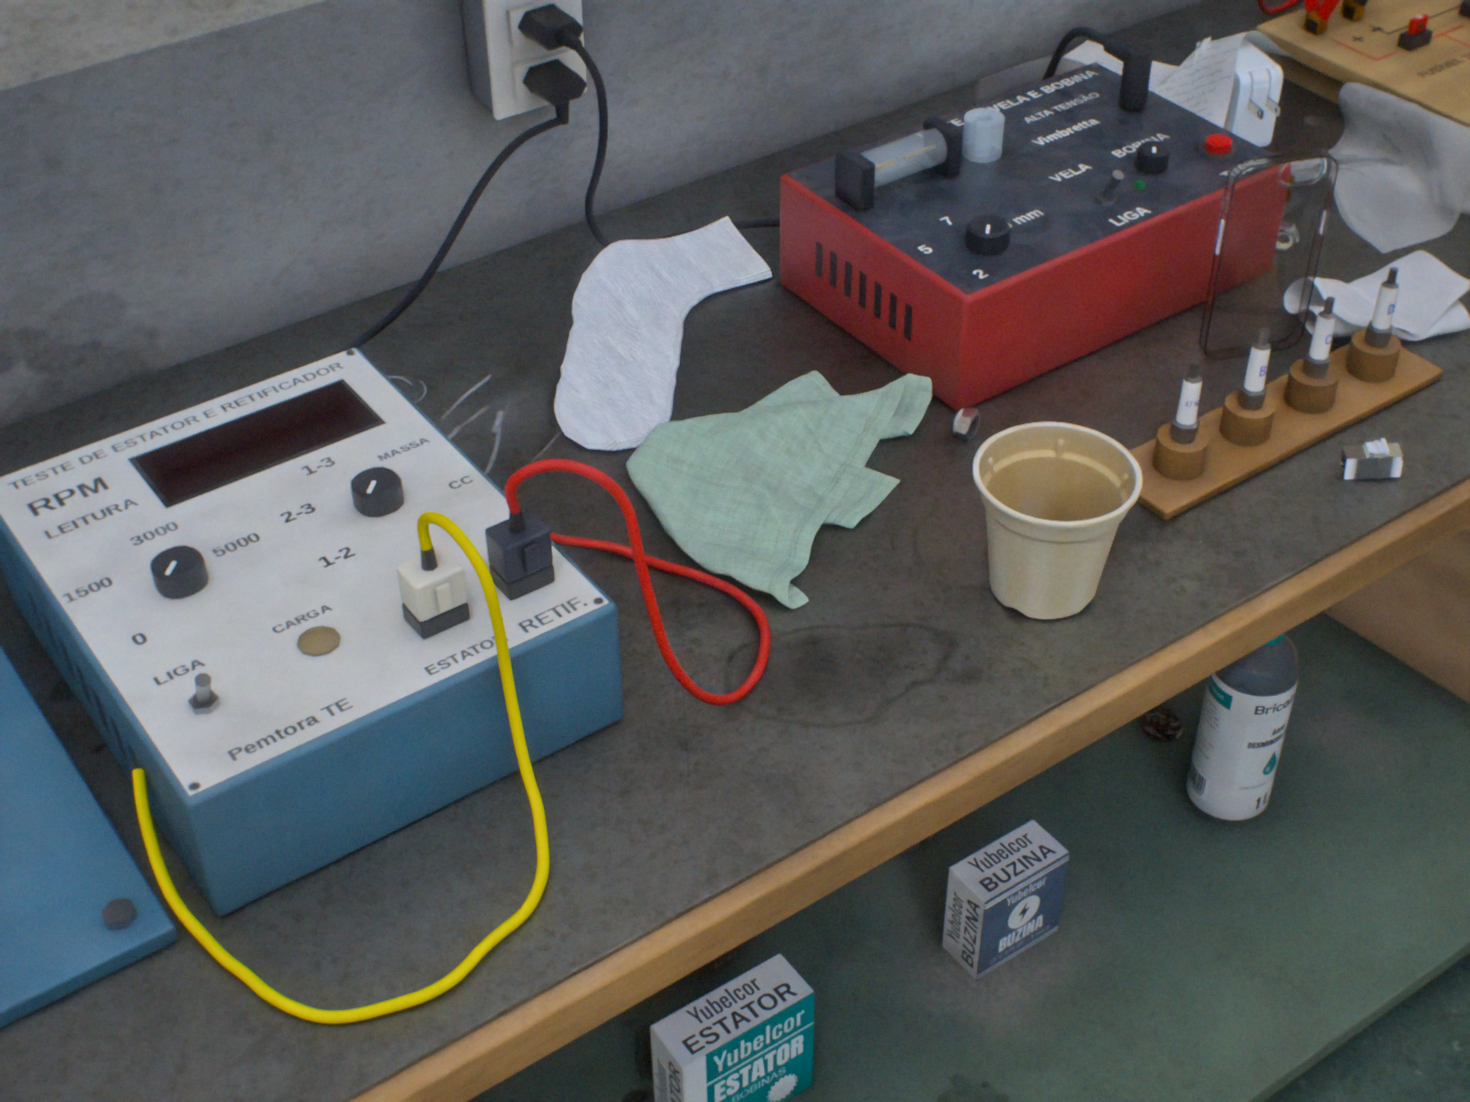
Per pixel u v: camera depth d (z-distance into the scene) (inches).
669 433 47.62
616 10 55.07
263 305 53.32
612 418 49.67
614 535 46.55
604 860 38.69
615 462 48.77
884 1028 67.75
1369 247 56.39
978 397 50.26
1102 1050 66.97
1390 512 46.95
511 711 38.44
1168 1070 66.32
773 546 45.85
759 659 42.79
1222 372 51.57
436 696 37.82
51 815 39.12
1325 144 61.19
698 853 38.81
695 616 44.28
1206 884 72.61
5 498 42.42
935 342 49.70
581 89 52.00
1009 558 43.10
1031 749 41.45
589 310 53.62
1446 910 71.55
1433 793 76.04
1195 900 72.02
